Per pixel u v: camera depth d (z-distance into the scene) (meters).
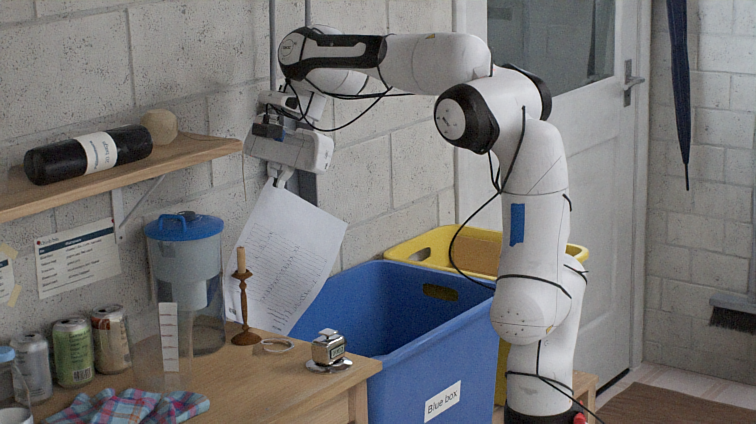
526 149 2.060
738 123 4.075
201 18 2.537
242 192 2.705
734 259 4.194
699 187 4.206
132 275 2.486
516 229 2.095
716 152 4.142
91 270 2.396
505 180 2.078
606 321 4.213
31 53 2.222
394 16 3.045
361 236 3.064
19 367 2.213
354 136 2.990
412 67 2.197
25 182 2.109
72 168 2.093
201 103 2.573
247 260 2.494
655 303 4.408
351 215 3.023
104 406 2.133
